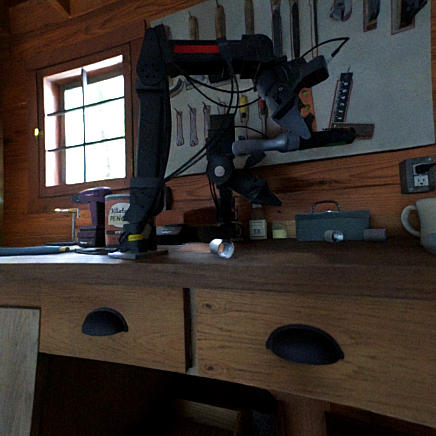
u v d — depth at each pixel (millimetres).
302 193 877
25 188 1351
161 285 348
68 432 515
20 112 1387
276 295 323
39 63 1326
